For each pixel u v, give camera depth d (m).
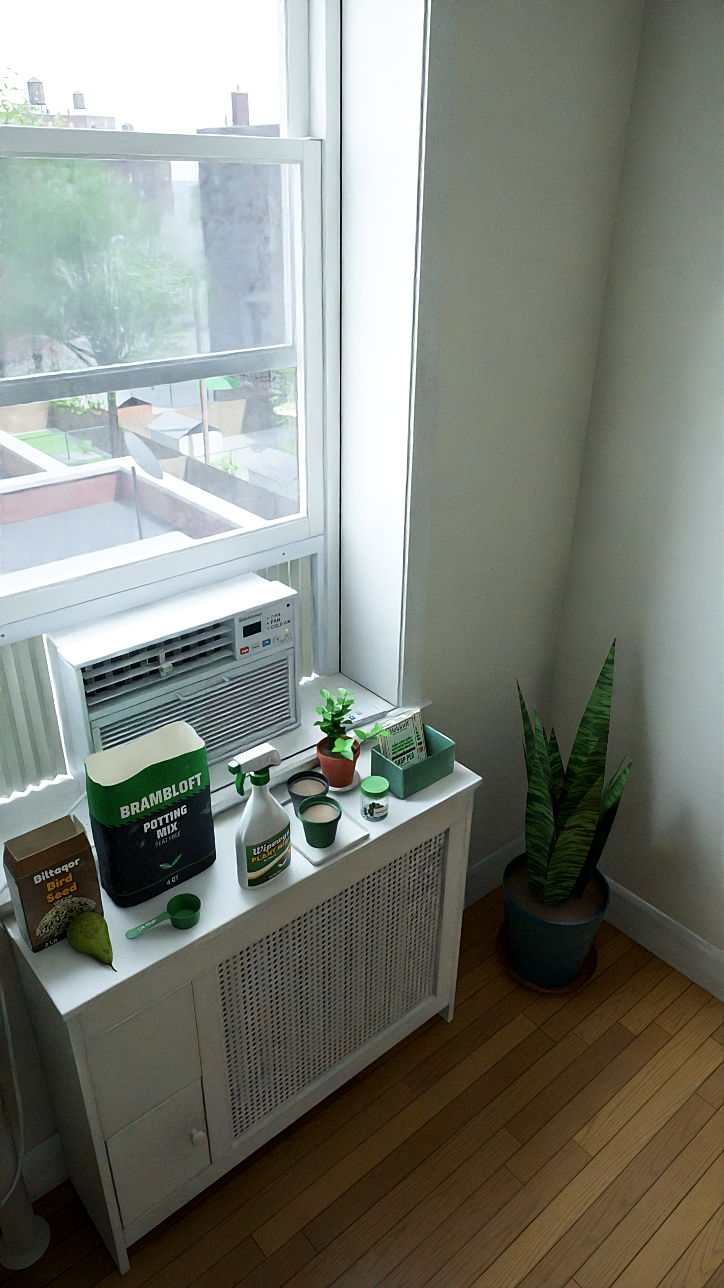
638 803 2.254
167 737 1.504
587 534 2.123
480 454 1.823
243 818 1.468
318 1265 1.673
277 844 1.502
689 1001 2.224
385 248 1.563
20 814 1.612
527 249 1.690
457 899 1.957
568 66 1.585
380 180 1.524
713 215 1.670
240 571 1.792
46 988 1.328
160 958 1.382
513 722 2.307
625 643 2.133
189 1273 1.659
